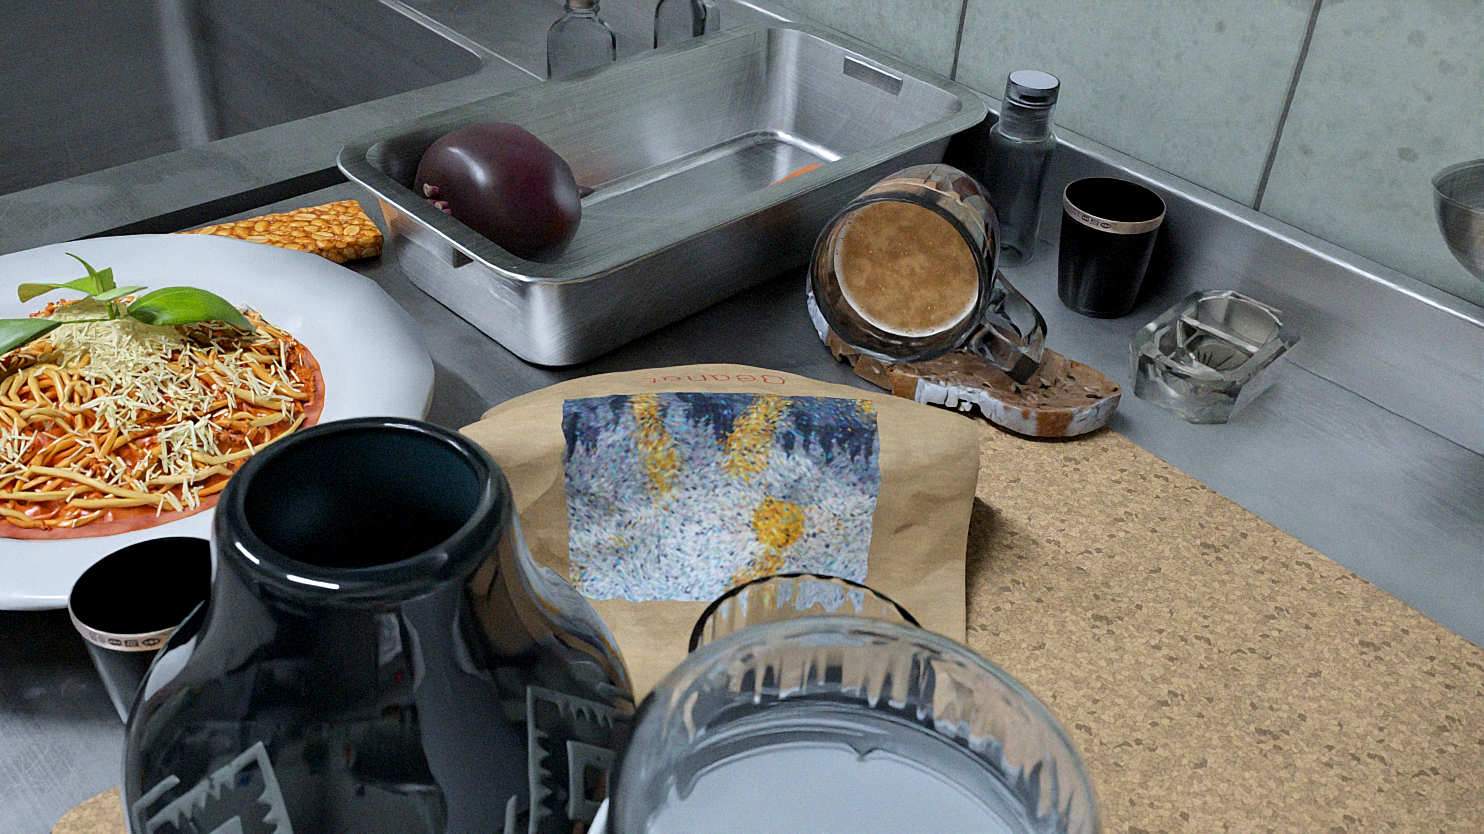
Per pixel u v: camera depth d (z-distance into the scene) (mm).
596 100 783
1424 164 655
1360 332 677
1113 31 750
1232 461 639
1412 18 636
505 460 507
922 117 810
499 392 645
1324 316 688
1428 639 547
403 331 609
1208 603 556
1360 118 669
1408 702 519
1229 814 471
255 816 341
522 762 356
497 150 675
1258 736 501
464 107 735
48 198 763
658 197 808
